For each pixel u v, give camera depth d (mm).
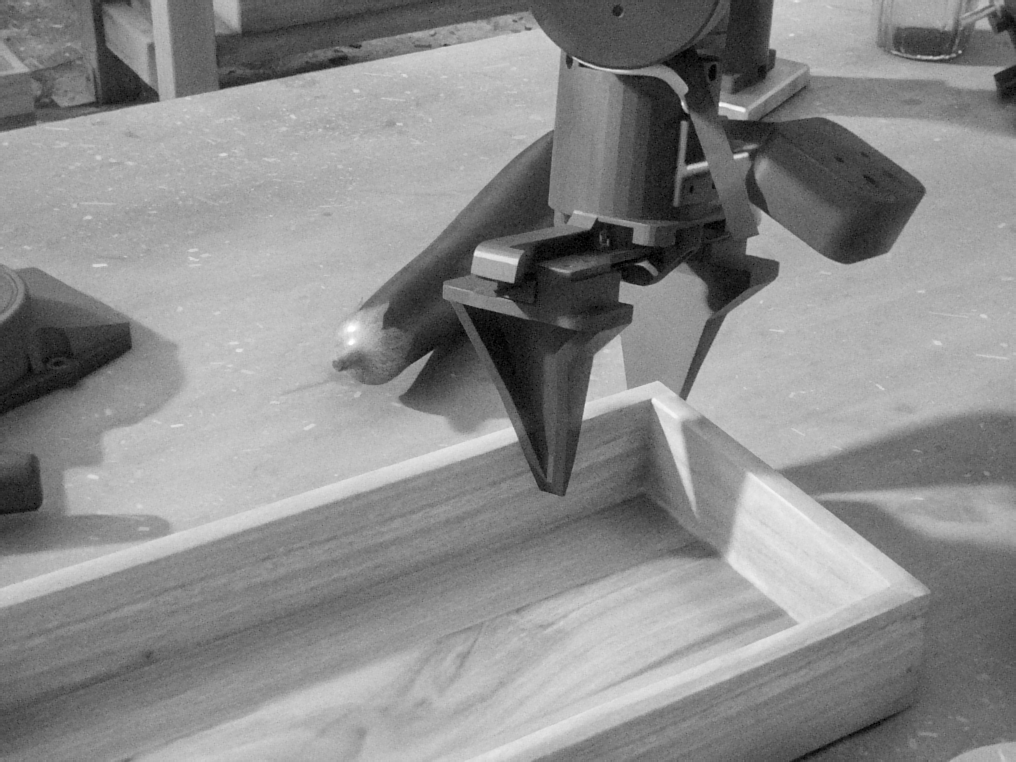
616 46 545
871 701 583
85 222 896
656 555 655
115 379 770
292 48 2691
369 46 3158
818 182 575
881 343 812
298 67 3090
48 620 566
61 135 985
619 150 611
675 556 655
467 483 637
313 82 1058
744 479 630
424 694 587
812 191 577
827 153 584
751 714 550
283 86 1052
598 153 614
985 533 690
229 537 590
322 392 765
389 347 735
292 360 787
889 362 798
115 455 721
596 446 664
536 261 600
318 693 586
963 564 672
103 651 583
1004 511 702
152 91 2985
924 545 682
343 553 620
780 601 631
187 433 735
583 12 543
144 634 589
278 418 747
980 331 824
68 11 3321
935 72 1095
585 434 658
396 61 1089
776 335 816
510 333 631
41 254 866
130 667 592
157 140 982
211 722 573
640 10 541
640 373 697
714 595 636
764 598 635
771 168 584
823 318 830
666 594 635
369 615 621
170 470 713
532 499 658
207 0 2582
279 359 787
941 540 685
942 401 771
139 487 702
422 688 589
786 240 897
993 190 953
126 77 2953
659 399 668
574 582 640
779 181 583
